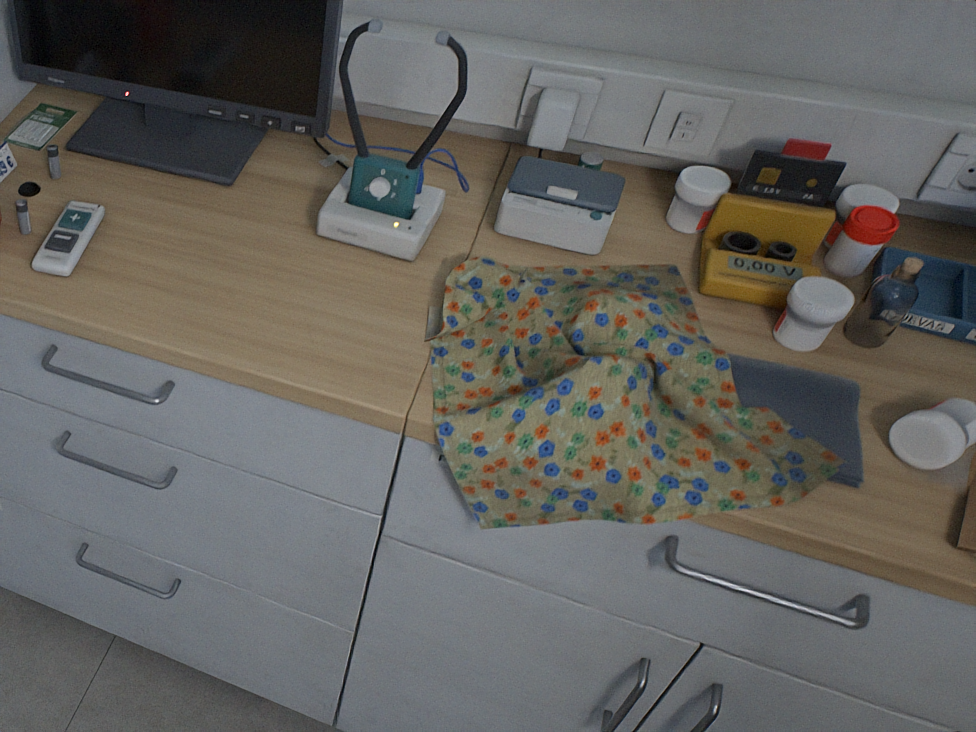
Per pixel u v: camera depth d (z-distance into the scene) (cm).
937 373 98.2
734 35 109.3
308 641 144.8
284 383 105.9
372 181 114.4
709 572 98.1
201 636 159.9
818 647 98.3
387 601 128.0
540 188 114.7
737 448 91.7
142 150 134.4
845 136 107.2
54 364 125.8
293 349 108.7
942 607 87.9
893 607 90.5
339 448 111.3
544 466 96.2
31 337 124.1
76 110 145.2
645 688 115.7
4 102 144.2
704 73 111.5
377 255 117.7
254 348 109.3
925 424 88.7
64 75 135.9
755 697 107.8
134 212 127.7
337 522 121.2
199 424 120.4
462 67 100.7
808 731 107.6
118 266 120.8
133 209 128.1
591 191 113.4
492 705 133.7
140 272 119.7
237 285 116.5
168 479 128.1
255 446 118.2
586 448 94.4
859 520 88.1
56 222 125.0
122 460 134.2
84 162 136.2
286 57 118.1
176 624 161.1
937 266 105.7
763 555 93.3
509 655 123.8
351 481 114.4
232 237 122.5
